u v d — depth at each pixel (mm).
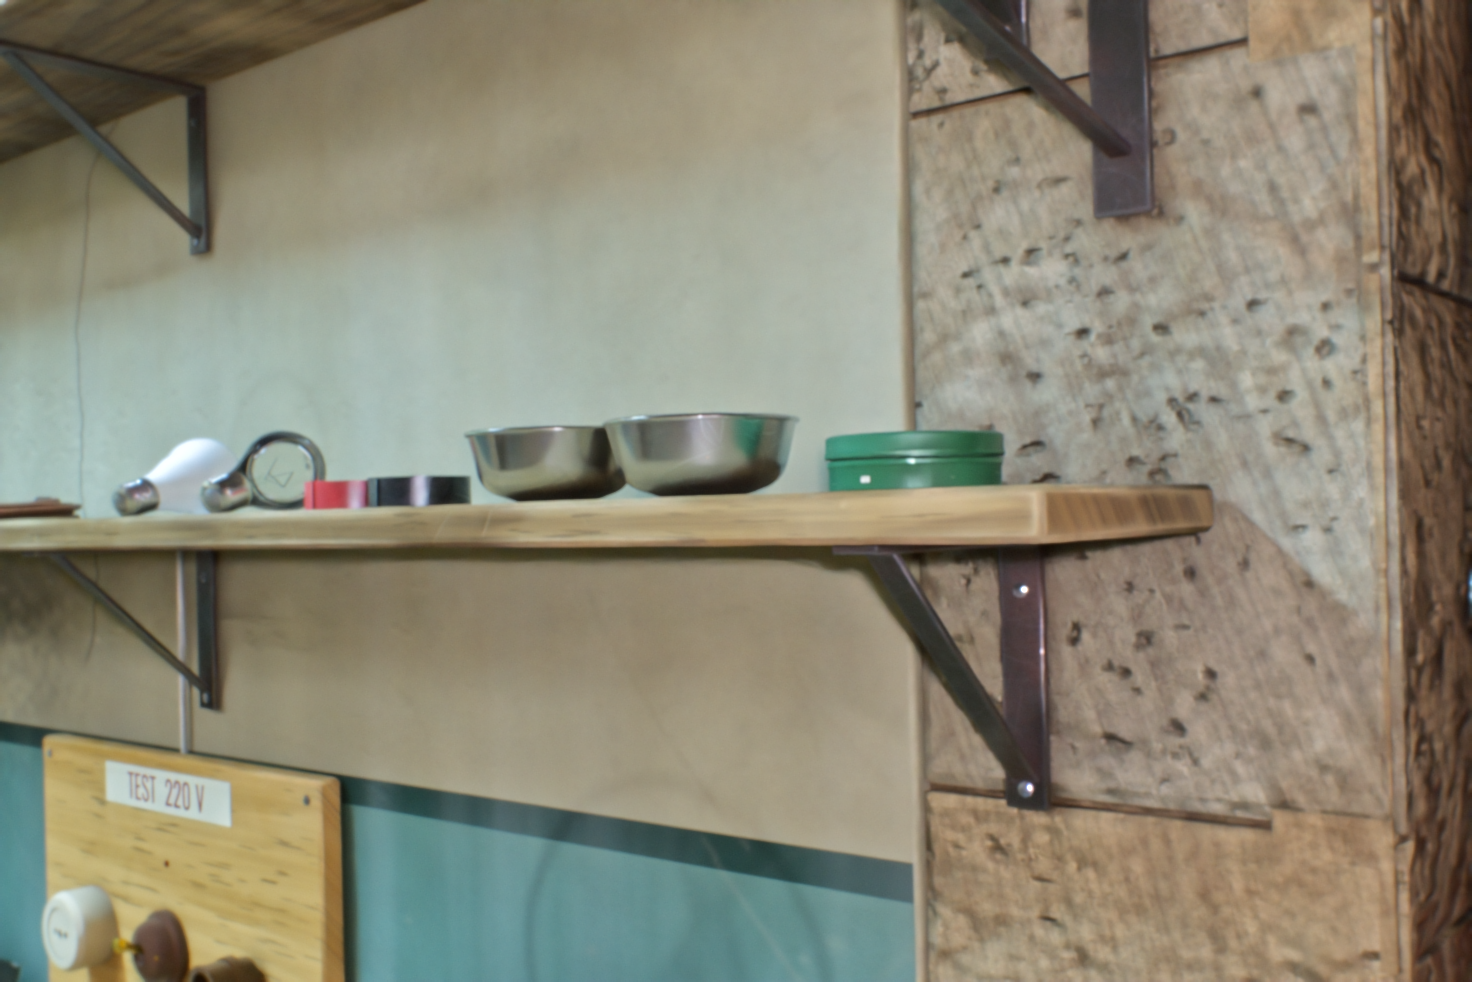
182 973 1199
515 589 980
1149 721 698
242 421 1186
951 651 668
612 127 919
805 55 823
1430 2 696
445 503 866
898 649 787
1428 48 691
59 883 1342
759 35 844
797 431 829
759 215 845
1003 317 747
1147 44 688
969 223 759
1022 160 739
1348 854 642
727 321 861
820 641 820
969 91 763
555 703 956
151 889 1237
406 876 1056
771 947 843
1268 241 661
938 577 772
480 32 998
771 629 842
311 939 1090
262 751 1172
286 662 1149
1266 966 664
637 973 911
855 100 802
